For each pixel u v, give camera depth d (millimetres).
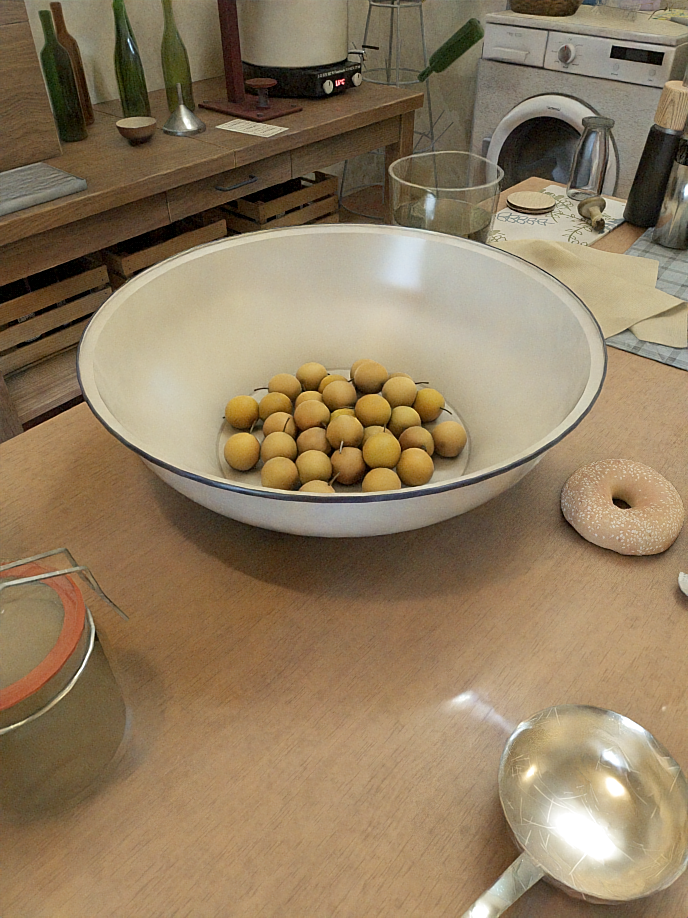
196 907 315
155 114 2054
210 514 510
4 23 1524
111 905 315
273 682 404
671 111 826
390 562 474
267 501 381
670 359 669
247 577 464
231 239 618
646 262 833
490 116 2229
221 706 392
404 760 368
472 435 568
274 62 2118
